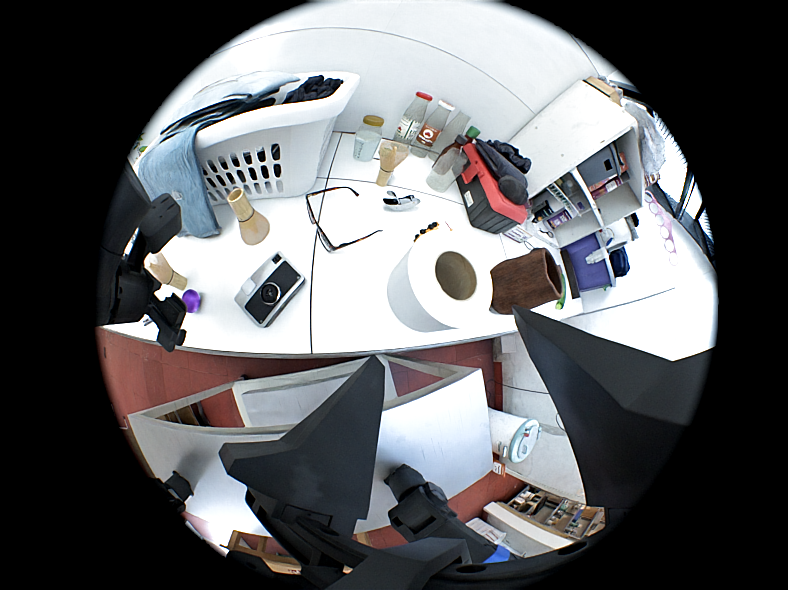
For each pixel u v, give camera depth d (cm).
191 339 15.5
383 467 21.6
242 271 22.6
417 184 41.8
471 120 35.0
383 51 12.4
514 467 102.2
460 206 45.9
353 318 28.7
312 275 27.7
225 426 61.1
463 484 25.1
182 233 14.5
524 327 5.2
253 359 86.0
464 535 6.7
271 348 22.5
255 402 58.2
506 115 30.0
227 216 22.1
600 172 21.8
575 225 61.1
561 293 26.3
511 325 42.7
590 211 50.3
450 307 23.4
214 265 20.0
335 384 77.0
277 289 21.0
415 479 18.9
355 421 5.9
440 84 23.3
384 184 36.7
